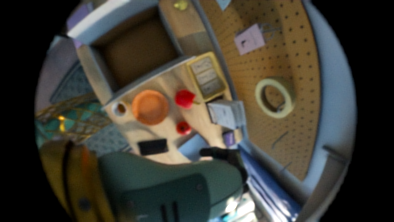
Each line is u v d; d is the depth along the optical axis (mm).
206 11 332
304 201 283
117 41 353
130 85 328
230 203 55
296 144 258
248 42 213
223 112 447
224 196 52
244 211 869
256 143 511
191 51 440
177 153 572
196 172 53
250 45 213
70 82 948
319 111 161
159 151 487
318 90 146
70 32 163
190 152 569
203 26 416
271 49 209
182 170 53
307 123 201
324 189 113
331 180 114
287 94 191
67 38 736
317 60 123
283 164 353
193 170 54
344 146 118
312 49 122
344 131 116
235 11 228
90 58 343
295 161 281
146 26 364
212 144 605
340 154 130
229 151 110
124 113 424
